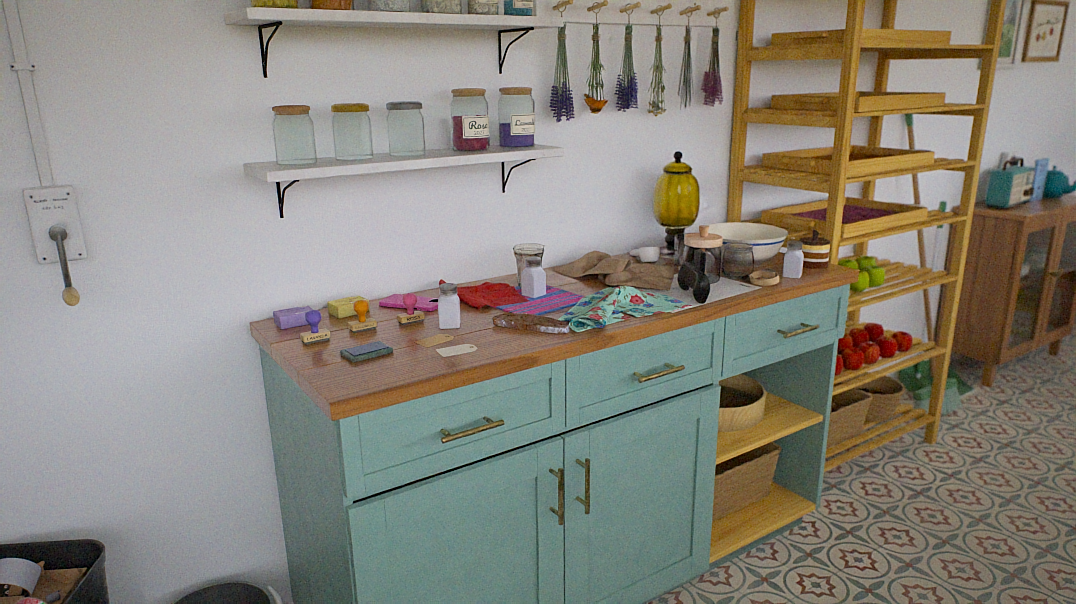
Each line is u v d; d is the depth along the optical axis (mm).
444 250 2008
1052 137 3814
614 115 2219
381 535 1453
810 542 2340
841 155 2174
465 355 1526
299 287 1810
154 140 1563
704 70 2376
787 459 2427
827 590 2125
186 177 1614
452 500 1529
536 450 1625
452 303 1665
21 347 1518
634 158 2302
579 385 1660
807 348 2100
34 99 1419
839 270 2124
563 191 2181
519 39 1983
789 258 2043
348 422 1355
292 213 1759
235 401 1789
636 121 2271
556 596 1769
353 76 1762
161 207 1600
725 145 2510
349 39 1737
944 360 2825
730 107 2480
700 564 2060
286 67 1674
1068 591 2109
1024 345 3477
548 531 1703
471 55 1917
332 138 1769
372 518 1432
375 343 1562
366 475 1404
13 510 1580
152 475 1723
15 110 1421
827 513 2490
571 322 1670
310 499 1619
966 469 2750
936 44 2306
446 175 1959
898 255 3269
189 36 1553
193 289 1676
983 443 2937
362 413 1367
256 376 1803
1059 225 3379
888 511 2497
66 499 1633
